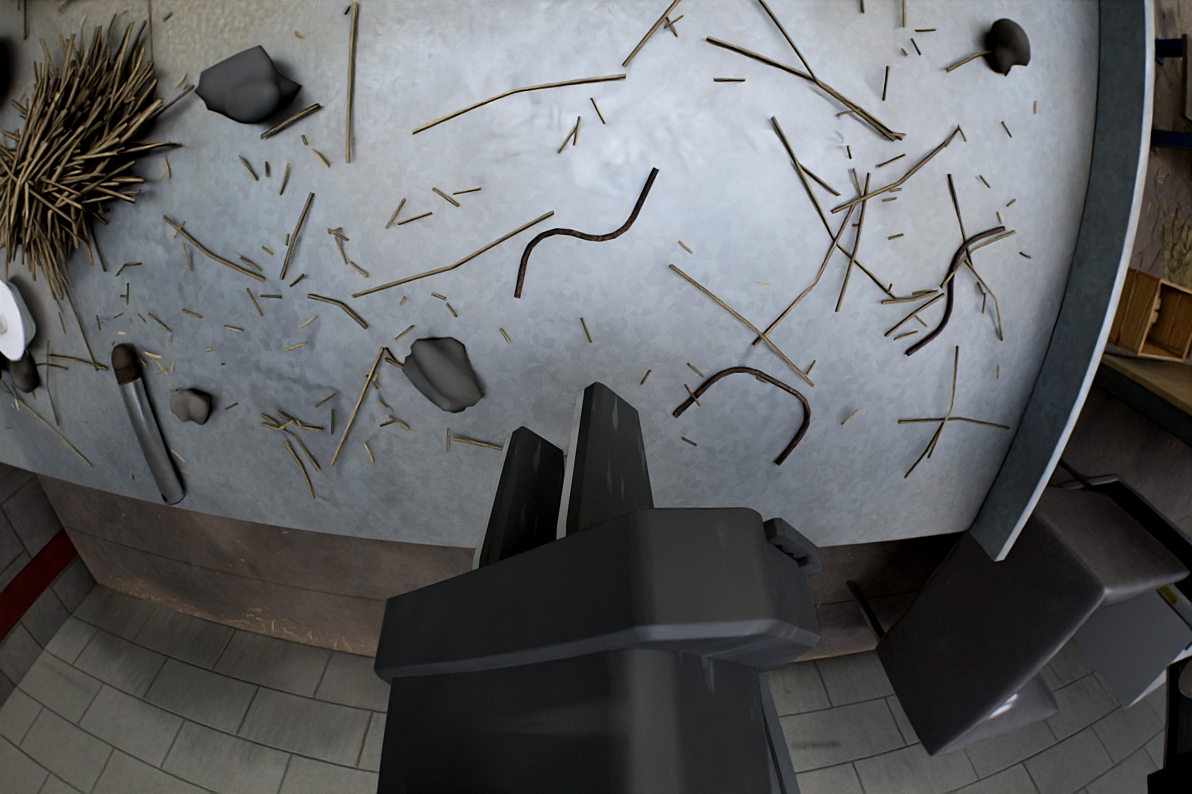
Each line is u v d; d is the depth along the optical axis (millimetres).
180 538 1420
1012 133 225
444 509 333
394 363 280
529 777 66
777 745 1387
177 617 1600
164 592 1579
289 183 236
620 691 67
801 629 77
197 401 279
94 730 966
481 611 96
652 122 232
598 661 73
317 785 1125
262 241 249
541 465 158
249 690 1394
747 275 268
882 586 1566
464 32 208
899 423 308
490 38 211
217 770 1052
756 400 301
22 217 187
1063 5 180
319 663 1592
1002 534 323
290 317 270
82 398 290
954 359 293
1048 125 220
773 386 298
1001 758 1140
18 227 202
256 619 1608
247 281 259
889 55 211
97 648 1294
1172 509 1638
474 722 81
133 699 1165
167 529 1404
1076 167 230
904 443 321
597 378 293
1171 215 948
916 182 243
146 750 1003
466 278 265
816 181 245
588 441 129
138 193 228
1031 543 837
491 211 250
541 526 144
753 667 91
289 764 1167
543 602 86
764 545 82
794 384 297
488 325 277
